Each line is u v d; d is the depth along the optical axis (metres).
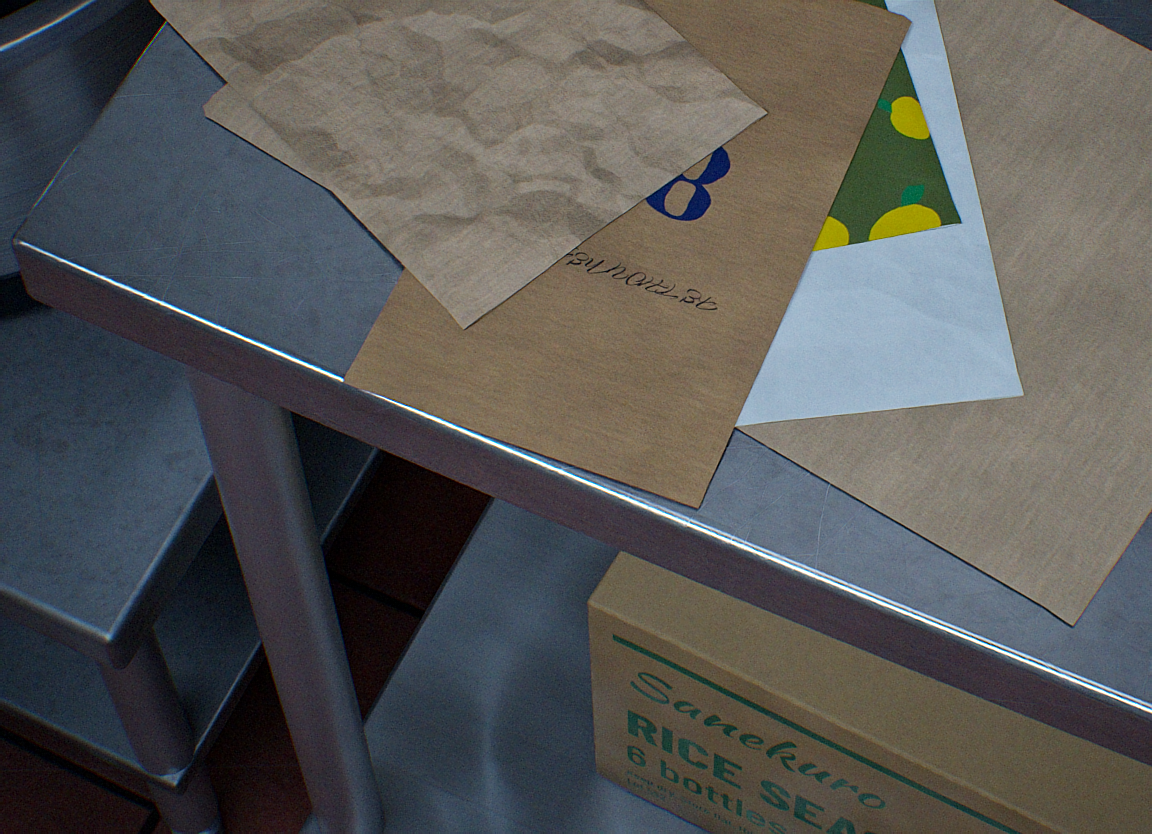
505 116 1.016
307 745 1.391
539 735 1.562
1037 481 0.943
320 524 1.732
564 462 0.943
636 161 1.005
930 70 1.036
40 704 1.656
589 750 1.558
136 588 1.384
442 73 1.028
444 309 0.973
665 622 1.356
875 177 1.007
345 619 1.862
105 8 1.319
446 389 0.956
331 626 1.296
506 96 1.021
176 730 1.597
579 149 1.007
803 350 0.968
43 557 1.391
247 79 1.024
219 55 1.030
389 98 1.022
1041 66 1.041
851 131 1.017
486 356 0.963
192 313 0.971
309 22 1.041
